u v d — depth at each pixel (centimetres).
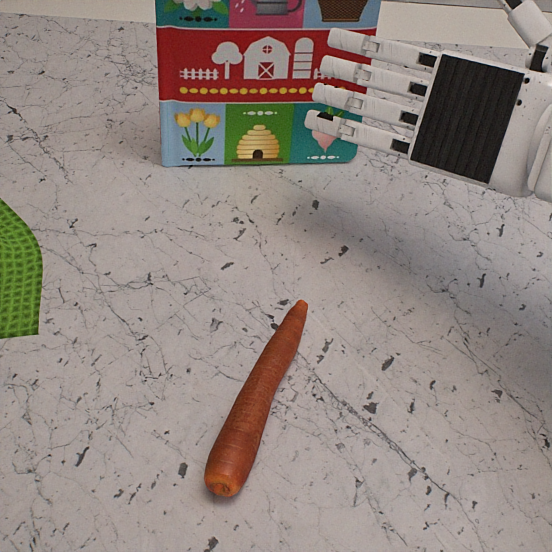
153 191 79.6
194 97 76.1
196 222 77.4
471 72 60.9
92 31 94.9
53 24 95.5
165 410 65.0
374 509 60.6
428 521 60.2
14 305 70.3
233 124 78.4
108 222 76.9
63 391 65.7
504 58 94.8
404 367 68.3
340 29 67.3
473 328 71.0
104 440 63.2
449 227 78.2
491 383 67.7
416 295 73.0
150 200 78.9
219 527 59.3
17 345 68.2
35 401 65.0
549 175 54.4
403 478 62.2
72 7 98.0
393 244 76.6
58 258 74.0
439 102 62.2
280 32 72.2
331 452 63.3
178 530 59.1
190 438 63.6
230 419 62.0
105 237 75.8
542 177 54.7
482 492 61.7
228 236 76.4
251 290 72.7
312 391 66.6
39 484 60.8
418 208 79.6
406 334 70.4
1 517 59.1
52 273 73.0
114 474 61.5
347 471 62.4
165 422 64.3
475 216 79.2
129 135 84.4
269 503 60.6
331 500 60.9
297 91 76.5
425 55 63.8
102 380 66.4
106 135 84.2
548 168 54.4
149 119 86.0
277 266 74.5
